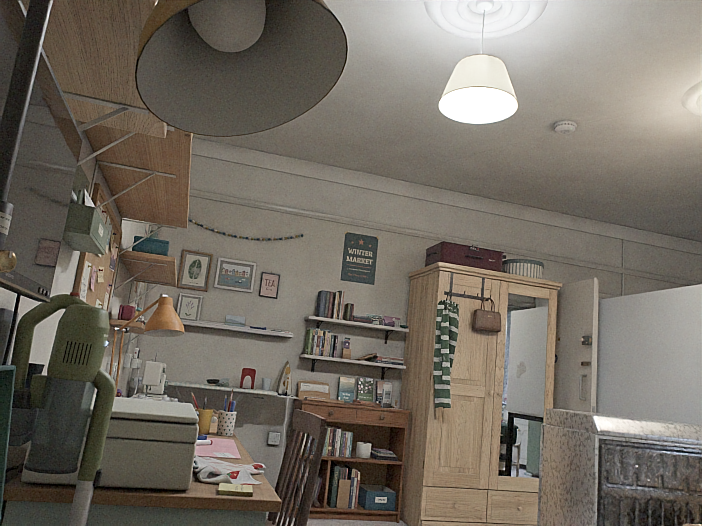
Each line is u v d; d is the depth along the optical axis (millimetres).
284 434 4514
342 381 4681
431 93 3488
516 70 3142
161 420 1289
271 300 4649
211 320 4492
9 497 1158
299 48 476
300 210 4813
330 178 4940
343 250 4887
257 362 4541
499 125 3810
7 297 1098
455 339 4321
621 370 4302
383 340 4864
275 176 4820
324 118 3988
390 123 3955
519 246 5385
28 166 759
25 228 790
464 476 4232
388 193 5089
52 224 928
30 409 1074
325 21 438
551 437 3232
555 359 4859
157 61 438
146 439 1271
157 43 433
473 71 2423
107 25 890
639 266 5742
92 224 1375
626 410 4191
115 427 1254
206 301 4503
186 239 4534
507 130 3870
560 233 5537
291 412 4556
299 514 1913
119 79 1062
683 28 2650
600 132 3755
